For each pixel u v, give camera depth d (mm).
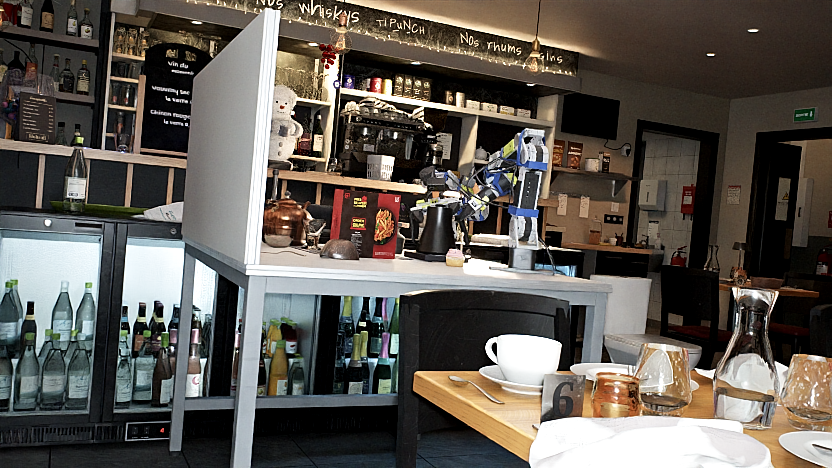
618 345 4141
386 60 5623
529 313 1772
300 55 5697
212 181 2301
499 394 1134
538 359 1139
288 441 3214
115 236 2927
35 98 3210
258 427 3206
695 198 7686
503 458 3242
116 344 2922
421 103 5848
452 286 2021
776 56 5757
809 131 6762
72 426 2893
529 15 5239
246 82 1913
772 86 6833
